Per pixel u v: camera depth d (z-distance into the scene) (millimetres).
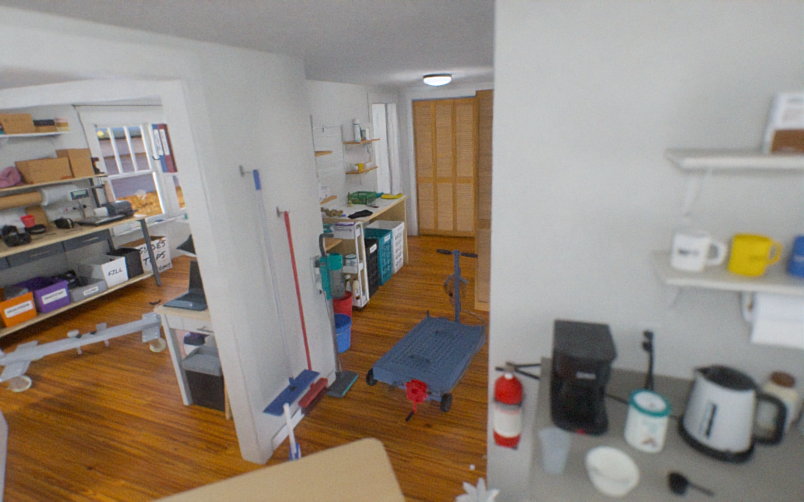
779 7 996
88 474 2286
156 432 2573
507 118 1293
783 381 1160
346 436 2464
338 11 1357
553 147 1273
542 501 1044
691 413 1172
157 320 3611
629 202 1246
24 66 1163
